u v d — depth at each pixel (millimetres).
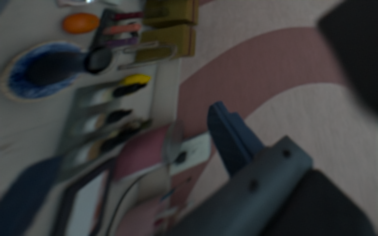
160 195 388
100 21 354
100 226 293
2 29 213
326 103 636
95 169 300
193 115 518
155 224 347
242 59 645
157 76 535
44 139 241
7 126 207
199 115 522
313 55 729
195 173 454
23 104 224
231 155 81
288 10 825
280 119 571
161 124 477
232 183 51
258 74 630
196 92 552
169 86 529
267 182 52
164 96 512
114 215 332
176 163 423
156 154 369
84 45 316
